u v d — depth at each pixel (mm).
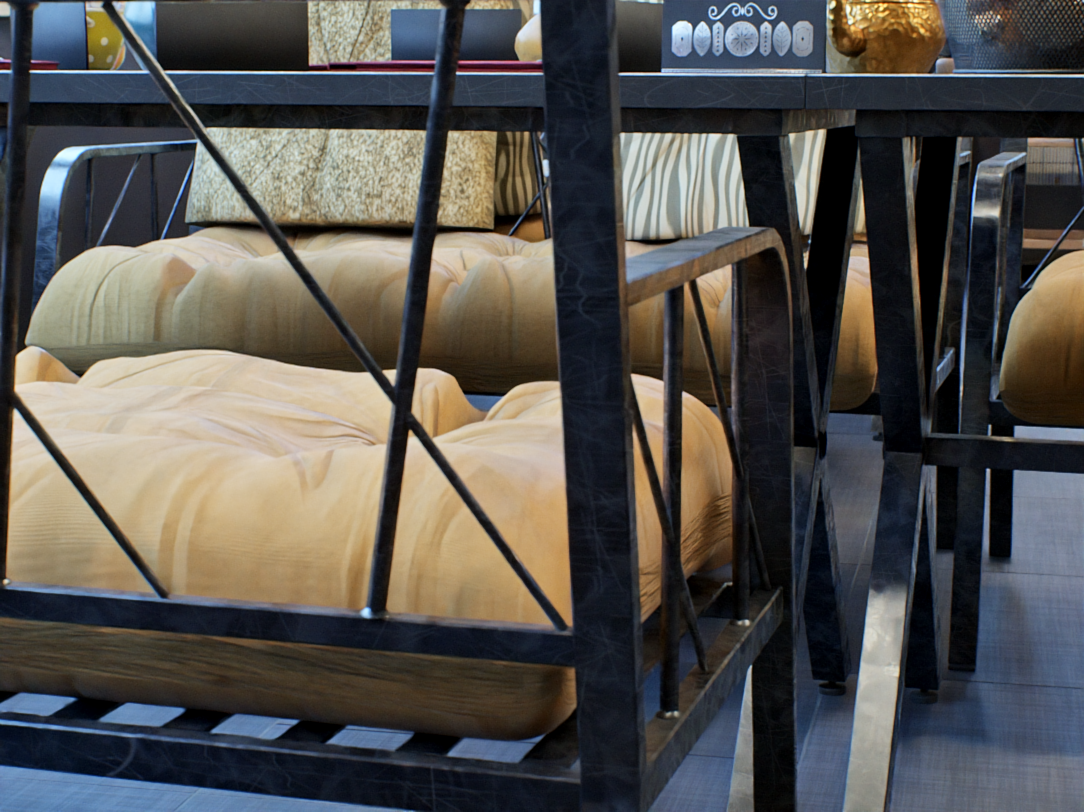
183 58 2006
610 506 1112
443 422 1692
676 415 1280
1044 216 7750
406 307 1113
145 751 1272
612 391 1088
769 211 1942
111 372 1775
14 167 1148
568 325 1082
